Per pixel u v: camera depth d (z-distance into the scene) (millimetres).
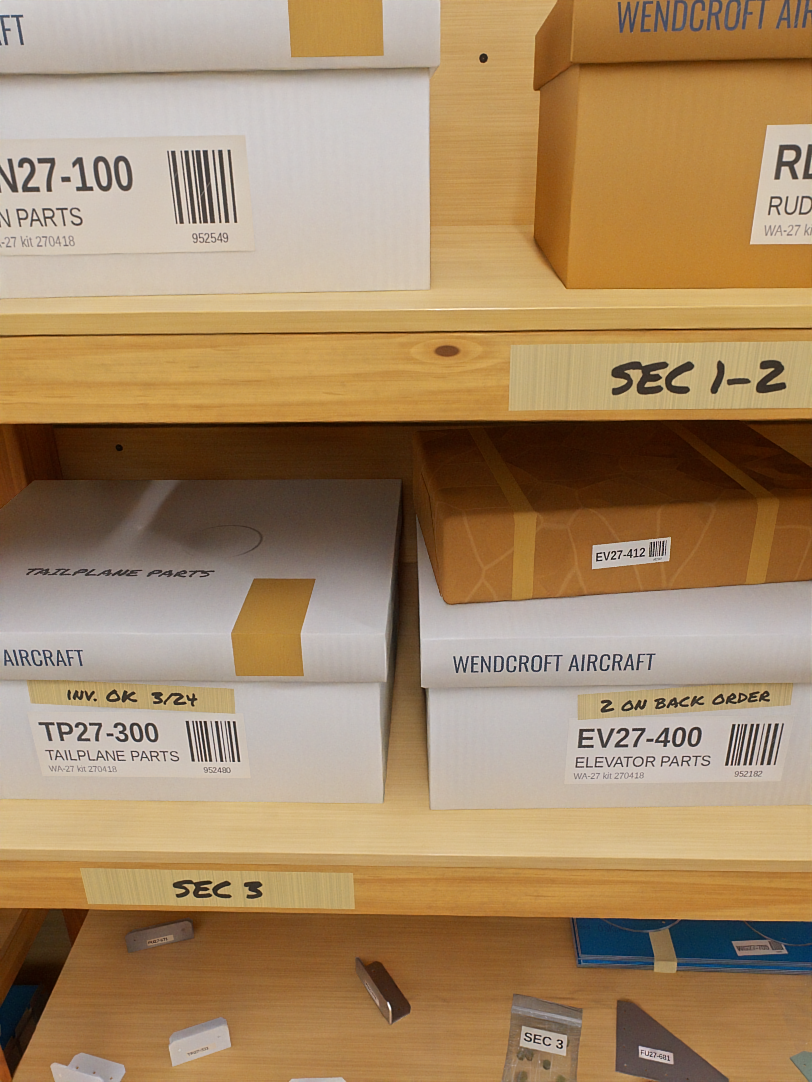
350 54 442
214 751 634
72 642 592
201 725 624
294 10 433
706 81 443
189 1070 870
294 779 643
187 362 461
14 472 891
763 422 943
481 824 629
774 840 610
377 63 444
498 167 837
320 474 980
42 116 456
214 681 608
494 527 588
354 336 452
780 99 444
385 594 630
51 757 642
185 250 486
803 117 447
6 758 644
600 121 454
